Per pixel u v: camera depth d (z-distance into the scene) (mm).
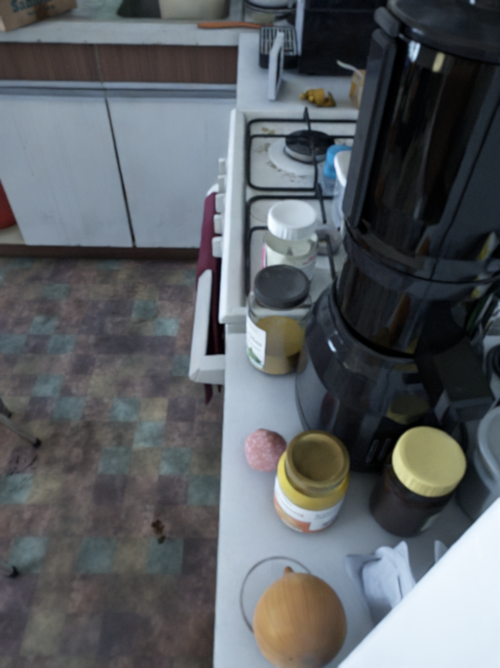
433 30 243
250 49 1294
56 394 1631
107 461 1477
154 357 1740
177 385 1662
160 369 1705
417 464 403
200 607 1224
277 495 459
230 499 496
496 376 604
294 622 362
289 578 392
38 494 1406
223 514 486
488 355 618
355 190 329
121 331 1817
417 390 411
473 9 250
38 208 1836
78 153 1673
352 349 417
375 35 273
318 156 904
